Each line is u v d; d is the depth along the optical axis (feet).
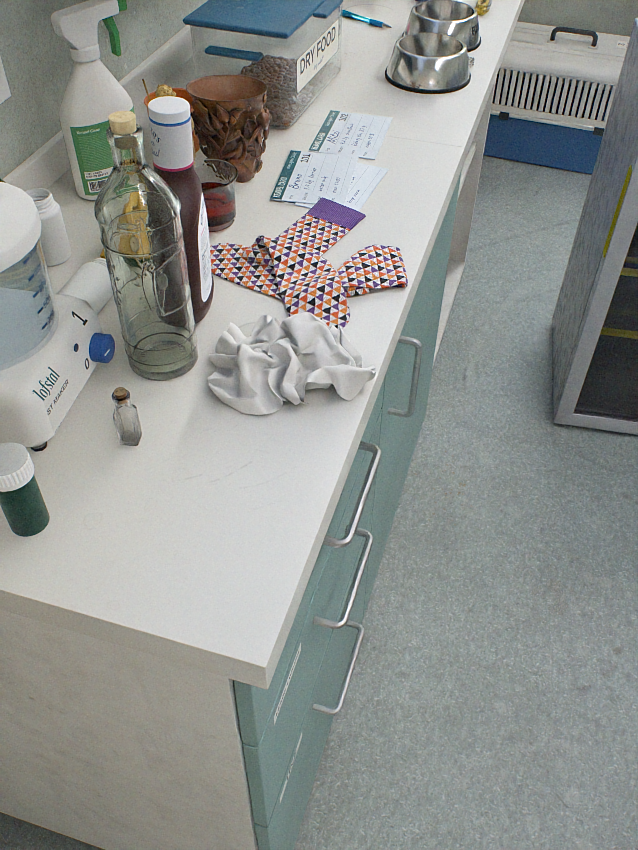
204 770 2.785
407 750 4.809
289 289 3.084
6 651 2.558
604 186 5.984
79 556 2.236
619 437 6.672
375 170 3.808
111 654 2.320
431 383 7.129
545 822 4.526
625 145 5.425
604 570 5.733
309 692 3.362
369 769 4.728
